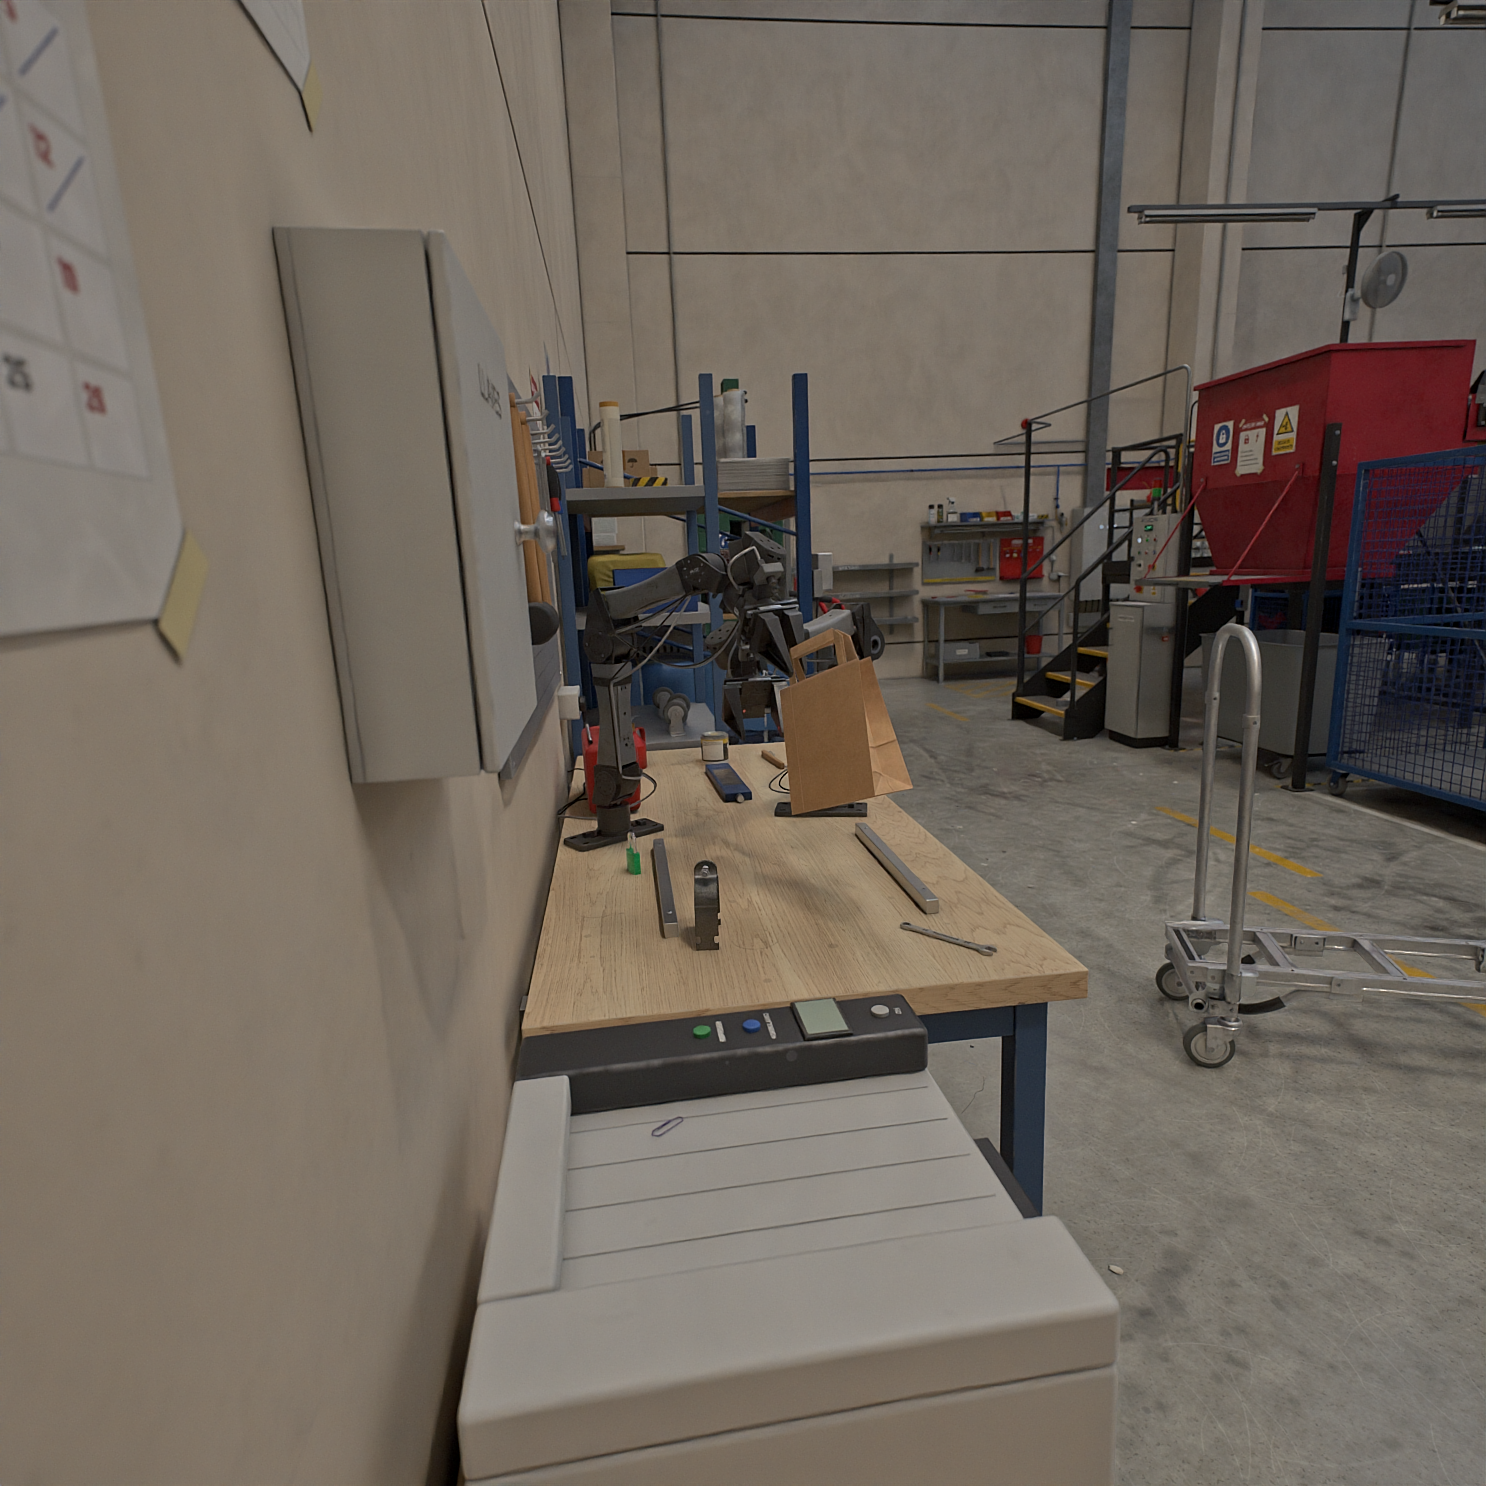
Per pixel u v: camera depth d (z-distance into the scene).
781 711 1.529
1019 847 4.303
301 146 0.532
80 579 0.279
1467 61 9.621
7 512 0.249
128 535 0.308
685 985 1.118
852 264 9.187
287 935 0.423
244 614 0.400
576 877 1.520
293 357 0.482
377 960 0.563
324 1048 0.462
